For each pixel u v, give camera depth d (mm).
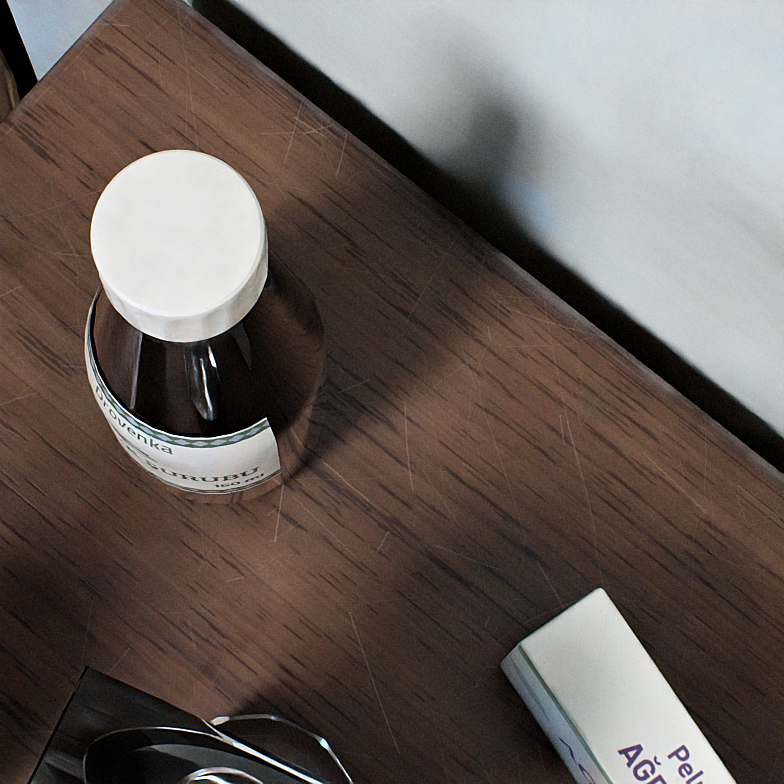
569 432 452
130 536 443
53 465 447
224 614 440
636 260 443
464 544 445
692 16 328
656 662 440
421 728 435
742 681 439
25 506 444
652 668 390
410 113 469
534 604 442
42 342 454
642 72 360
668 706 388
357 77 475
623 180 409
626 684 389
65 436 449
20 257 459
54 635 437
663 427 453
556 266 486
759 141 349
